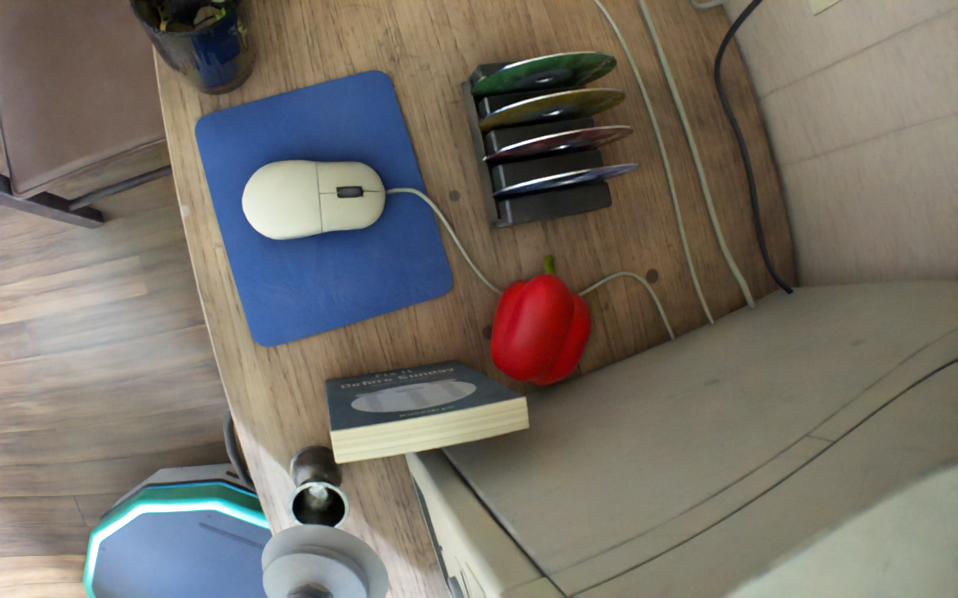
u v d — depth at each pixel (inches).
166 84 20.11
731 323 19.54
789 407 10.59
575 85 20.42
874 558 5.91
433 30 21.51
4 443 43.16
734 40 23.27
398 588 18.71
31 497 42.73
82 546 42.73
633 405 15.17
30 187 29.86
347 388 17.46
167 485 39.19
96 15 31.35
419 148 20.88
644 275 21.31
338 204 18.79
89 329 46.01
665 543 7.68
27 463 43.26
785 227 22.44
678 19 22.98
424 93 21.16
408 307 20.14
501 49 21.74
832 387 10.31
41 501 42.84
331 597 6.48
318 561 6.66
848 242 19.30
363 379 18.67
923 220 15.02
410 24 21.44
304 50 20.85
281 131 20.23
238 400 19.05
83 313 46.12
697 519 8.00
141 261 47.36
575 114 19.72
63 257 46.49
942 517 6.13
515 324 18.19
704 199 22.03
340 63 20.94
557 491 11.37
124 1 31.58
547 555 8.76
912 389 8.30
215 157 19.85
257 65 20.58
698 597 5.79
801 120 21.09
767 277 22.02
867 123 17.15
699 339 19.19
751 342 16.42
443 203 20.74
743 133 22.69
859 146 17.86
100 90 30.84
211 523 36.05
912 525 6.05
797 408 10.32
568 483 11.60
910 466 6.42
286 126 20.27
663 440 12.05
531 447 14.55
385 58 21.16
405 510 19.19
